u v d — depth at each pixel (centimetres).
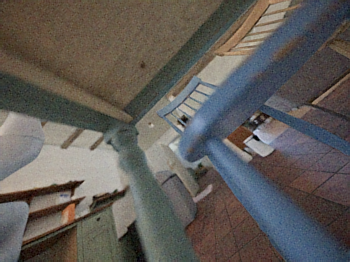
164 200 13.1
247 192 9.1
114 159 280.7
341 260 5.6
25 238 107.5
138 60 17.5
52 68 12.5
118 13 12.8
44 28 10.5
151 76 20.9
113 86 17.9
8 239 19.6
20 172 139.6
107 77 16.4
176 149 736.4
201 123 11.1
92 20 12.0
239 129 182.7
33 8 9.5
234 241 55.0
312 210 39.9
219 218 84.3
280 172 74.8
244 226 58.2
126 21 13.6
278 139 138.9
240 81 9.4
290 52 9.0
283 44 8.8
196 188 283.1
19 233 20.5
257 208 8.5
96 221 119.2
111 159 272.7
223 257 52.2
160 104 297.8
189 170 584.1
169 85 22.6
